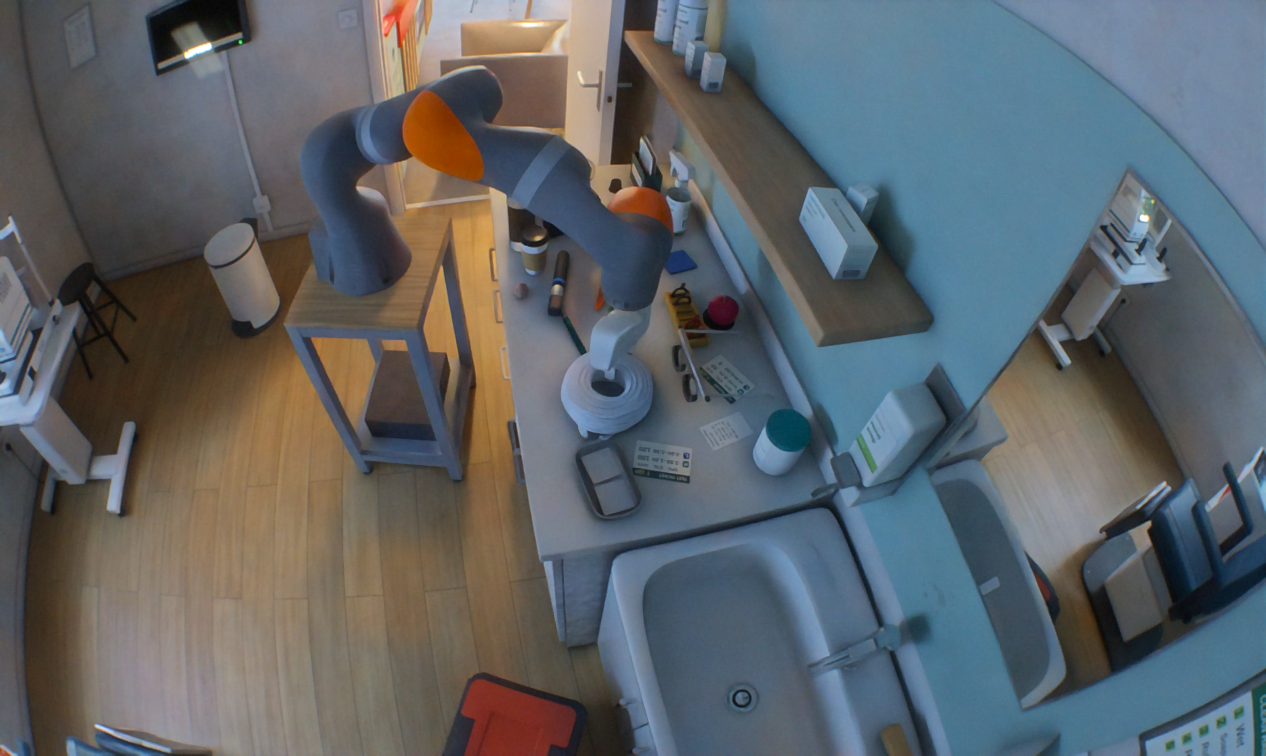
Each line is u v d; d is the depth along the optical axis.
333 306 1.311
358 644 1.465
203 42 1.626
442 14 5.132
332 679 1.370
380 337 1.321
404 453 1.779
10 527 1.099
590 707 1.448
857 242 0.695
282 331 2.218
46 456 1.253
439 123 0.841
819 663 0.741
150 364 1.996
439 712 1.374
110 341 2.036
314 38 1.910
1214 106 0.226
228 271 1.927
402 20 2.562
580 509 0.963
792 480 1.036
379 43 2.051
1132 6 0.279
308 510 1.727
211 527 1.599
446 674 1.457
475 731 0.966
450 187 2.969
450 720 1.363
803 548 0.968
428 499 1.829
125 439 1.648
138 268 2.351
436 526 1.771
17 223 1.316
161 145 1.930
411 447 1.784
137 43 1.468
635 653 0.826
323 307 1.306
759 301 1.248
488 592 1.651
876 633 0.731
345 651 1.441
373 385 1.802
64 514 1.399
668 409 1.115
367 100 2.238
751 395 0.996
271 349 2.149
